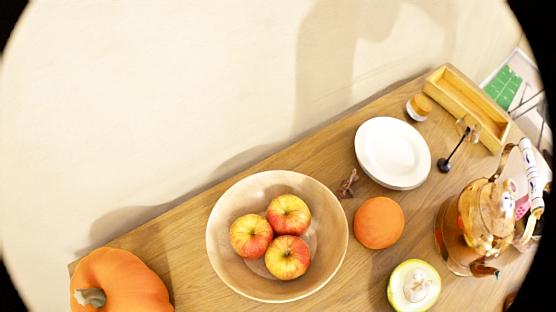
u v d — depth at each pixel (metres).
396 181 0.480
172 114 0.411
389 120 0.572
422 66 0.764
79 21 0.216
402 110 0.626
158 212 0.575
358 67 0.583
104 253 0.347
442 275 0.377
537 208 0.184
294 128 0.626
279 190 0.486
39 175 0.312
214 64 0.387
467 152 0.530
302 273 0.379
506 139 0.536
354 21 0.463
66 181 0.361
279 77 0.481
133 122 0.376
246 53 0.403
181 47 0.334
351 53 0.533
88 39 0.242
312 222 0.466
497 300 0.302
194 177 0.558
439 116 0.606
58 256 0.464
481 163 0.505
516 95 1.681
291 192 0.483
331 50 0.495
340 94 0.625
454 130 0.574
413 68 0.737
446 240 0.391
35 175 0.306
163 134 0.430
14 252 0.351
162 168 0.485
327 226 0.441
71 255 0.493
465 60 1.002
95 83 0.291
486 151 0.523
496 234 0.288
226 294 0.413
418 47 0.662
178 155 0.486
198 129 0.468
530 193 0.207
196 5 0.297
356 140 0.541
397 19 0.519
